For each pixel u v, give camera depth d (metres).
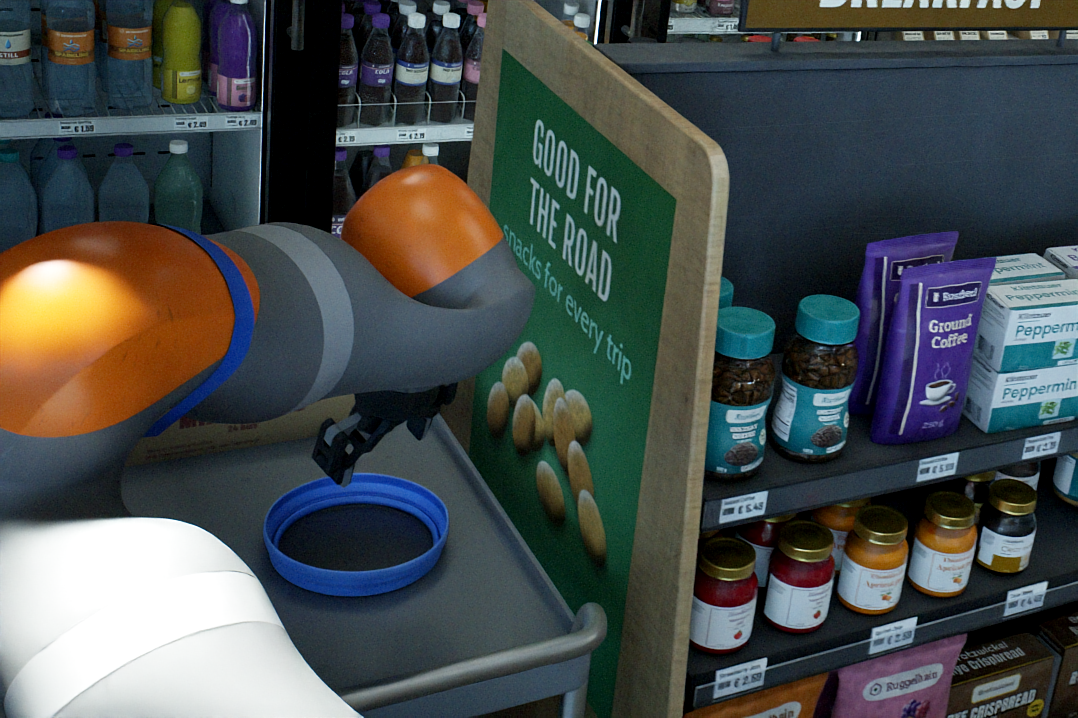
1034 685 1.998
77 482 0.899
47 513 0.874
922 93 1.835
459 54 3.218
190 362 0.926
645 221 1.513
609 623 1.646
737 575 1.587
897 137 1.839
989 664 1.965
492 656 1.346
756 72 1.692
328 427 1.377
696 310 1.437
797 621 1.658
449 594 1.554
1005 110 1.919
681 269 1.457
